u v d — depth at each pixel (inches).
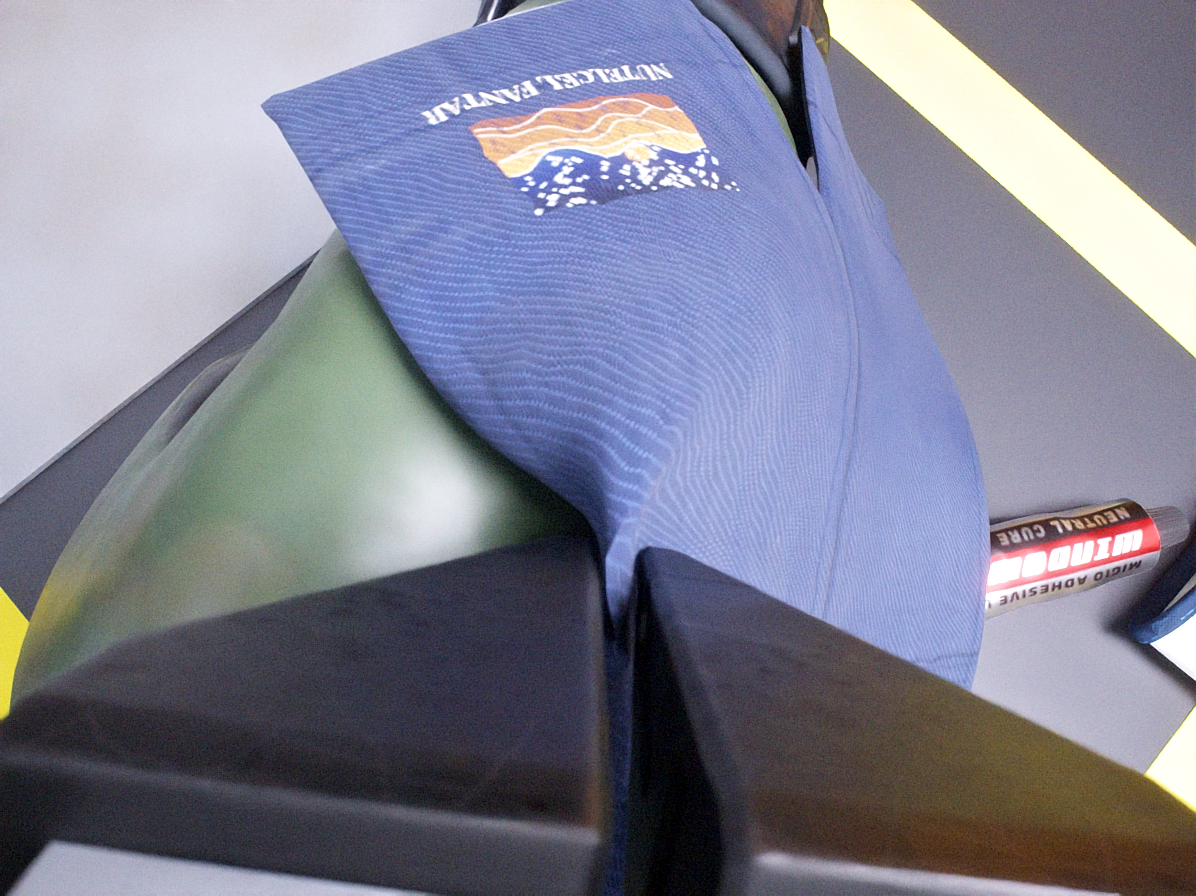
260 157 10.94
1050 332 11.53
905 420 7.96
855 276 7.03
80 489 9.82
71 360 10.05
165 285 10.39
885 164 11.95
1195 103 12.77
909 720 2.03
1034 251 11.83
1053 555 9.85
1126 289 11.81
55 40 11.09
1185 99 12.77
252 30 11.40
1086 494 10.98
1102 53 12.83
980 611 9.25
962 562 8.99
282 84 11.23
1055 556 9.85
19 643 9.33
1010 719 2.15
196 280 10.45
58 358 10.04
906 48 12.48
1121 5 13.11
